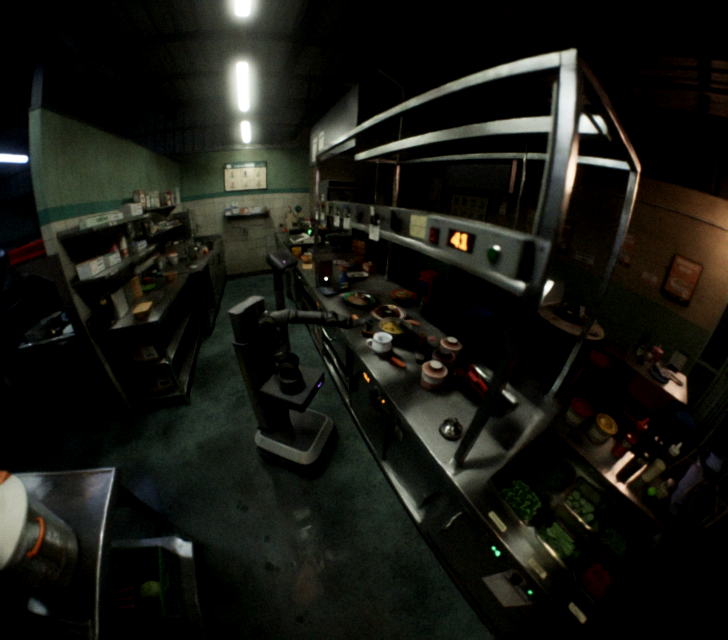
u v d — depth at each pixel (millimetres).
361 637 598
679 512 757
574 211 2519
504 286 684
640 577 233
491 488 598
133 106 1938
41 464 729
